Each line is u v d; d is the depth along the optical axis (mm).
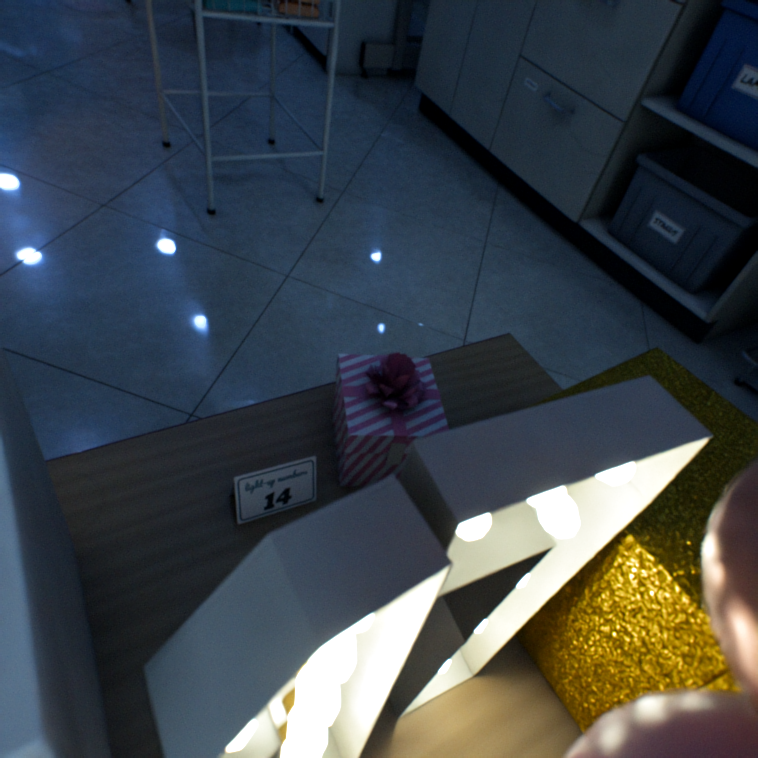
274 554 229
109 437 1164
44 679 199
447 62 2521
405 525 249
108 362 1298
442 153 2534
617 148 1928
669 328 1904
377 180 2226
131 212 1712
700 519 430
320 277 1704
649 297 1969
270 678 214
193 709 226
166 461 603
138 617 495
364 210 2044
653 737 136
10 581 204
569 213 2108
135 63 2412
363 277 1753
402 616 296
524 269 1992
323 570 227
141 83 2304
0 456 235
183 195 1840
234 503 584
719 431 504
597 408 333
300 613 215
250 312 1522
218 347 1404
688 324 1877
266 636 219
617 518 401
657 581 399
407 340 1585
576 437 312
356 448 576
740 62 1629
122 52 2450
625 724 145
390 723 479
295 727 368
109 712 448
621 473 345
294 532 236
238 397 1305
